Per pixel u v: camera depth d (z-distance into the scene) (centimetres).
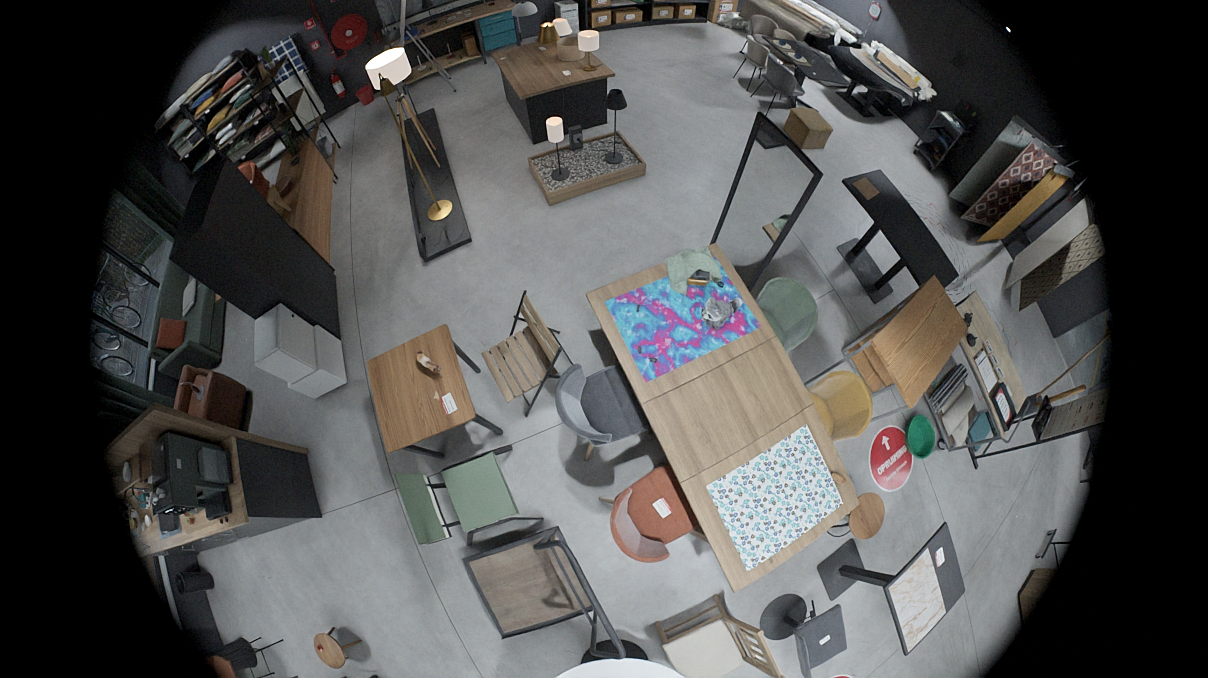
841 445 253.8
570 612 200.6
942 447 238.9
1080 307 223.5
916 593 121.2
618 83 423.6
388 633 197.5
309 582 206.4
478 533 235.1
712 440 186.7
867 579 177.4
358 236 334.4
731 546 165.2
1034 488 210.3
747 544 165.0
